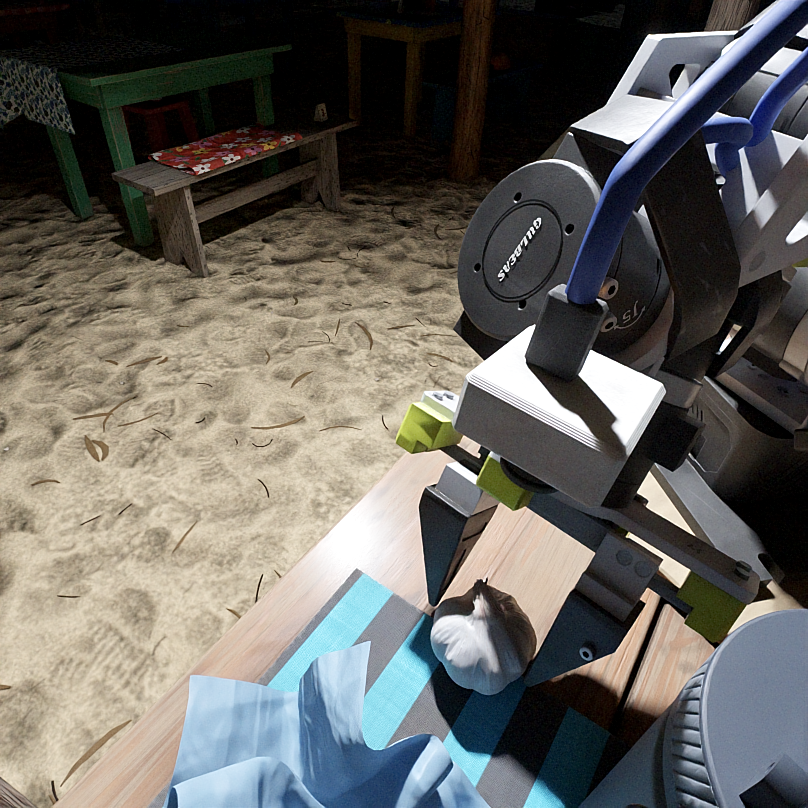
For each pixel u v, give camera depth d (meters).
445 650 0.265
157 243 2.749
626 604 0.225
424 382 2.031
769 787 0.097
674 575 0.322
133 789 0.245
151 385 1.951
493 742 0.262
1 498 1.564
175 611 1.336
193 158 2.382
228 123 4.285
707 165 0.153
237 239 2.815
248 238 2.833
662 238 0.158
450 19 3.790
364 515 0.363
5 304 2.294
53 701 1.172
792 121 0.181
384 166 3.690
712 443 0.355
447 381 2.038
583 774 0.254
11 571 1.395
